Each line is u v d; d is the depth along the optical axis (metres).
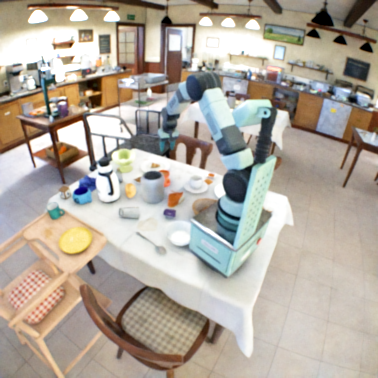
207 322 1.009
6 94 3.292
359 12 2.384
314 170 3.335
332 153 3.986
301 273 1.783
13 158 3.109
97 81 4.771
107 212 1.178
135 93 6.834
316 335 1.320
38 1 3.010
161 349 0.864
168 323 0.967
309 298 1.579
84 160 3.137
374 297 1.532
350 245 2.053
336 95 4.228
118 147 2.206
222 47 5.305
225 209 0.815
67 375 1.009
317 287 1.661
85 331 1.276
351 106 4.062
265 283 1.704
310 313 1.471
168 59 6.399
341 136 4.465
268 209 1.278
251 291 0.850
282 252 1.977
